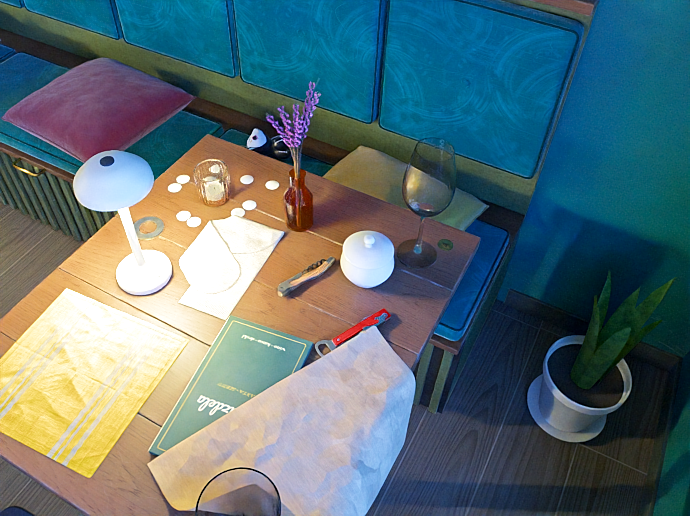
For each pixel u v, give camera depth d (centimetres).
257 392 85.9
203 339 92.3
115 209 81.7
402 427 88.9
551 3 117.3
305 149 176.6
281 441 81.3
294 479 78.1
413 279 101.3
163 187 114.4
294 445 81.2
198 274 100.2
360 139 171.7
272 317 95.4
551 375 155.0
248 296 98.0
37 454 79.4
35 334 91.8
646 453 160.2
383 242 96.8
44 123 158.2
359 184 140.9
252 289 98.9
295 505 76.1
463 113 142.2
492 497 151.6
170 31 170.2
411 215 111.3
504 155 144.5
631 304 140.2
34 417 82.8
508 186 157.8
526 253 174.5
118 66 173.2
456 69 135.3
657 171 138.1
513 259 178.5
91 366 88.4
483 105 138.1
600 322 145.6
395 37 137.3
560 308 182.4
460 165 160.8
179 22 166.2
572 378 153.8
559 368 156.5
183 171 117.6
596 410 145.9
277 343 91.4
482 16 124.1
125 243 104.8
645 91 127.3
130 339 91.7
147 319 94.4
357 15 138.1
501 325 186.8
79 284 98.6
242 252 103.6
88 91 163.0
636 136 135.0
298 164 99.9
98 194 80.6
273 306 96.8
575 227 160.0
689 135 128.9
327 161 173.3
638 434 163.8
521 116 135.3
